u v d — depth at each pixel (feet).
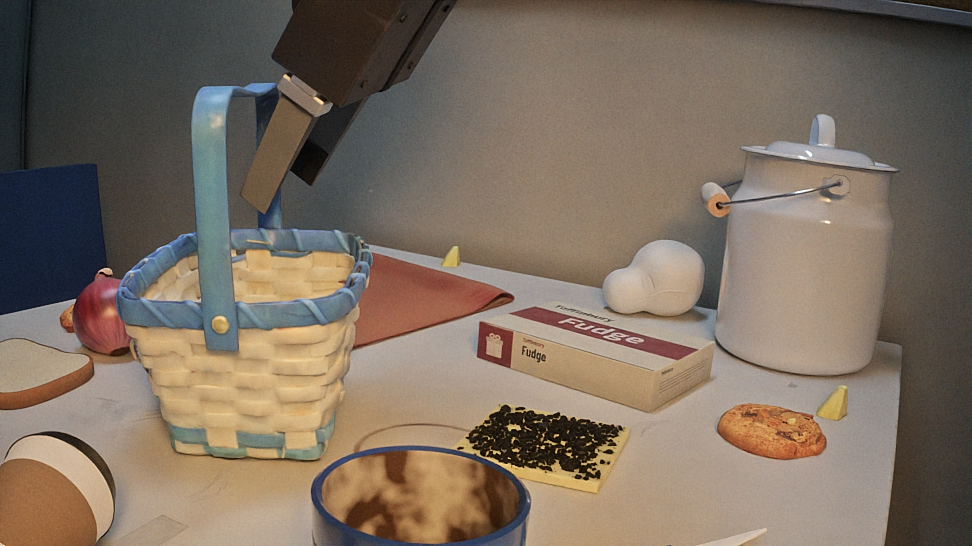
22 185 3.520
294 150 1.761
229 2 4.404
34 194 3.589
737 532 1.467
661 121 3.304
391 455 1.049
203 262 1.395
